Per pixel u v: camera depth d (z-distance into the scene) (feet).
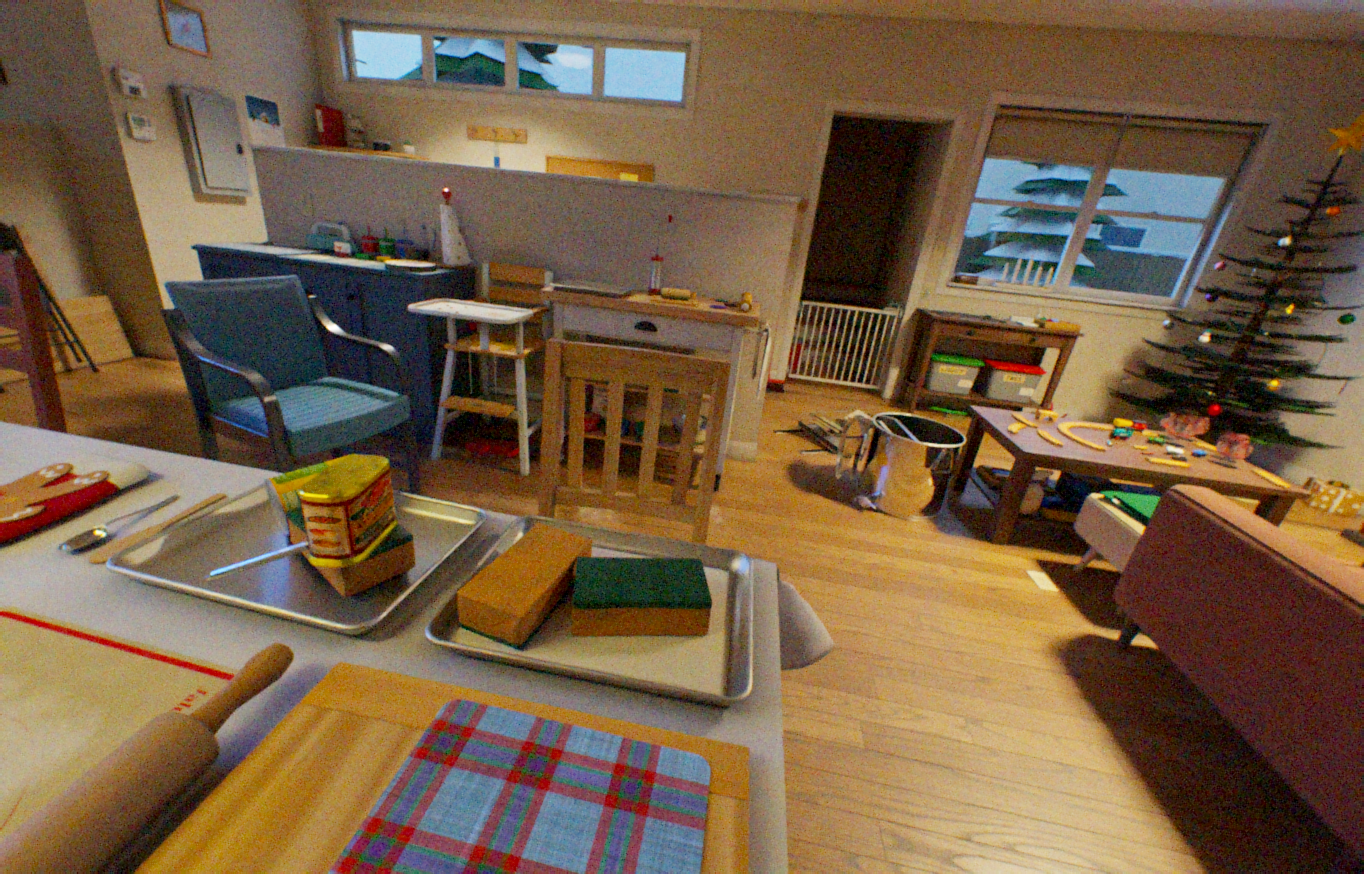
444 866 1.086
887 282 15.338
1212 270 11.733
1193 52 10.517
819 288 18.359
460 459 8.227
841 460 8.903
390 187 8.612
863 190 17.526
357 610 1.802
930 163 12.900
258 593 1.830
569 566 1.912
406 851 1.104
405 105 13.420
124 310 10.980
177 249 10.865
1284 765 3.767
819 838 3.551
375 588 1.910
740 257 8.077
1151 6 9.540
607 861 1.124
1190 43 10.477
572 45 12.593
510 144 13.324
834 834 3.585
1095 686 5.092
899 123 16.694
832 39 11.436
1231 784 4.245
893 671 5.014
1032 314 12.682
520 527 2.298
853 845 3.531
